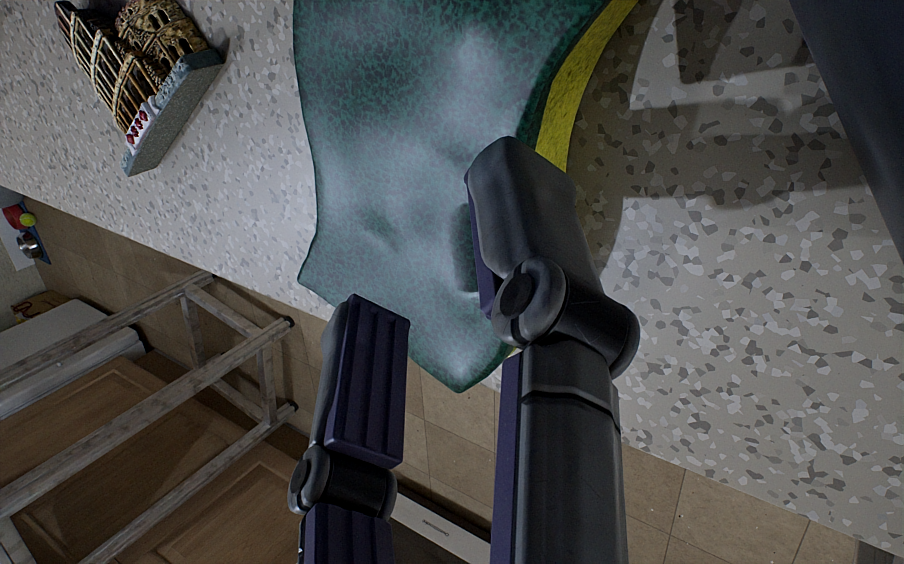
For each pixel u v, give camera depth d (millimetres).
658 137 128
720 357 143
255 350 1901
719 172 124
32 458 2183
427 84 124
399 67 126
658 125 127
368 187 147
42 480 1441
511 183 94
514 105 114
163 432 2275
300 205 209
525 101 113
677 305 143
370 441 108
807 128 112
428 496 2031
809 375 133
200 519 1935
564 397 67
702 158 125
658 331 150
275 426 2196
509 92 114
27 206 2957
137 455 2179
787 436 143
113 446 1573
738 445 151
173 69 191
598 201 143
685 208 132
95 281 2893
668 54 120
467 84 118
